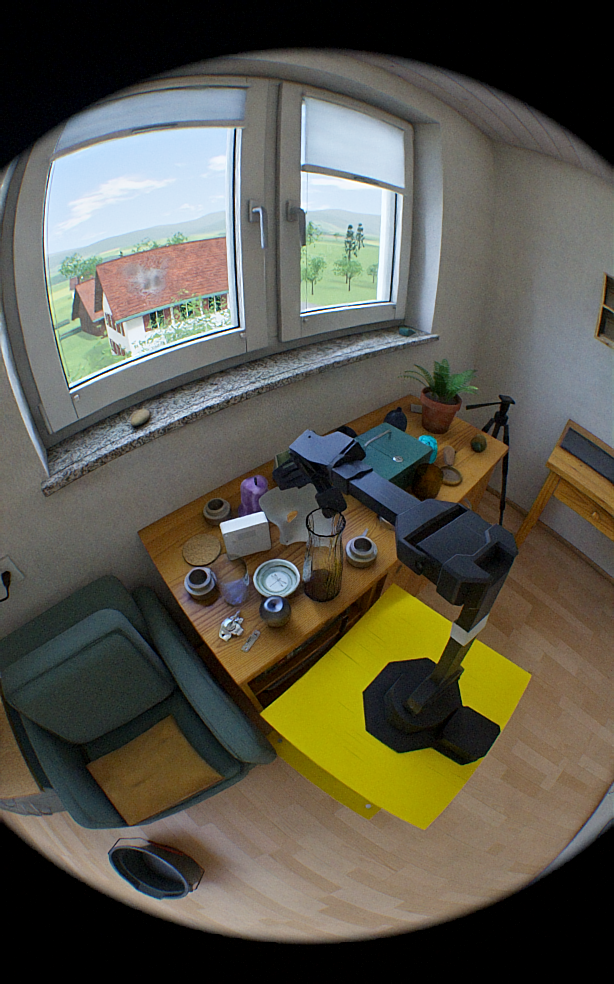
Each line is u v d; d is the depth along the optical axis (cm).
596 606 132.5
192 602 67.0
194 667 69.4
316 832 71.8
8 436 44.8
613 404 110.1
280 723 54.0
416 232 99.5
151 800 46.8
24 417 47.7
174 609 107.7
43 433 61.0
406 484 91.7
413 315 125.0
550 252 95.3
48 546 62.7
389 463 86.9
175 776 53.8
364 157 63.1
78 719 52.9
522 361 144.9
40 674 46.9
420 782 43.0
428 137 60.1
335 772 46.3
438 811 37.1
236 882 47.4
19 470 49.8
